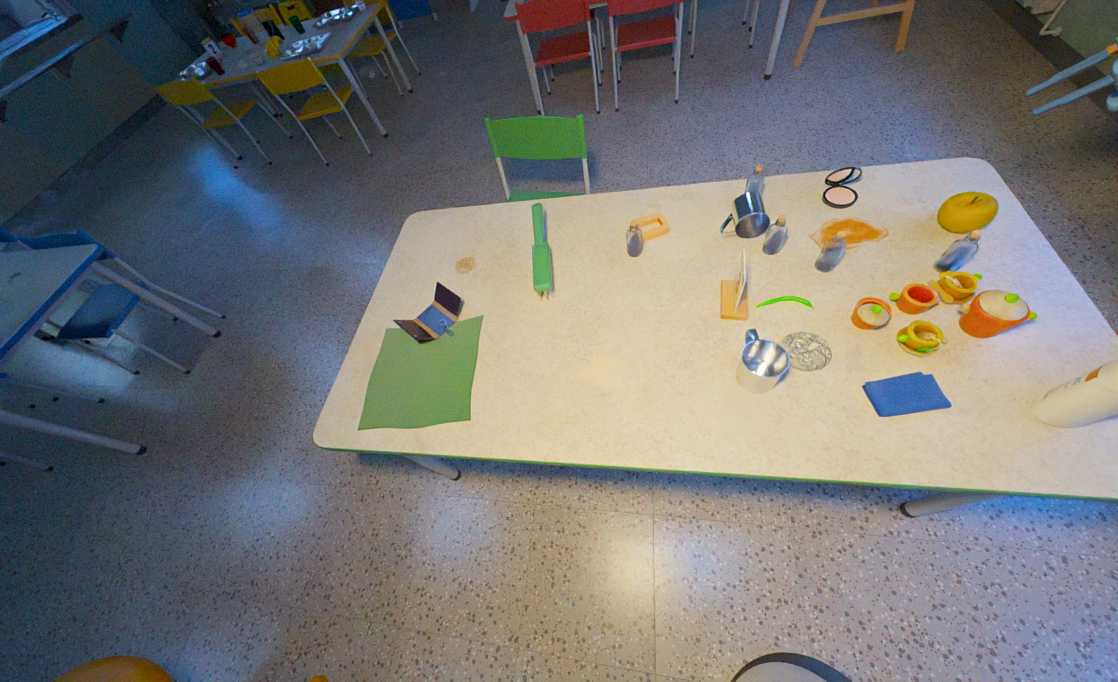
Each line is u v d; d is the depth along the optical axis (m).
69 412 2.085
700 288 0.903
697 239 0.982
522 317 0.968
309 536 1.449
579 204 1.145
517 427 0.817
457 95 3.096
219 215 2.877
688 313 0.875
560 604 1.175
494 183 2.372
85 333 1.790
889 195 0.930
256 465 1.661
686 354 0.824
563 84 2.835
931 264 0.815
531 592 1.207
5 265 1.728
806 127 2.055
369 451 0.865
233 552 1.478
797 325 0.806
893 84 2.090
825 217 0.935
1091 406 0.562
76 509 1.737
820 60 2.338
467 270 1.097
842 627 1.020
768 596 1.084
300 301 2.169
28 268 1.667
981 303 0.682
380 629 1.240
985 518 1.075
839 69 2.255
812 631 1.028
